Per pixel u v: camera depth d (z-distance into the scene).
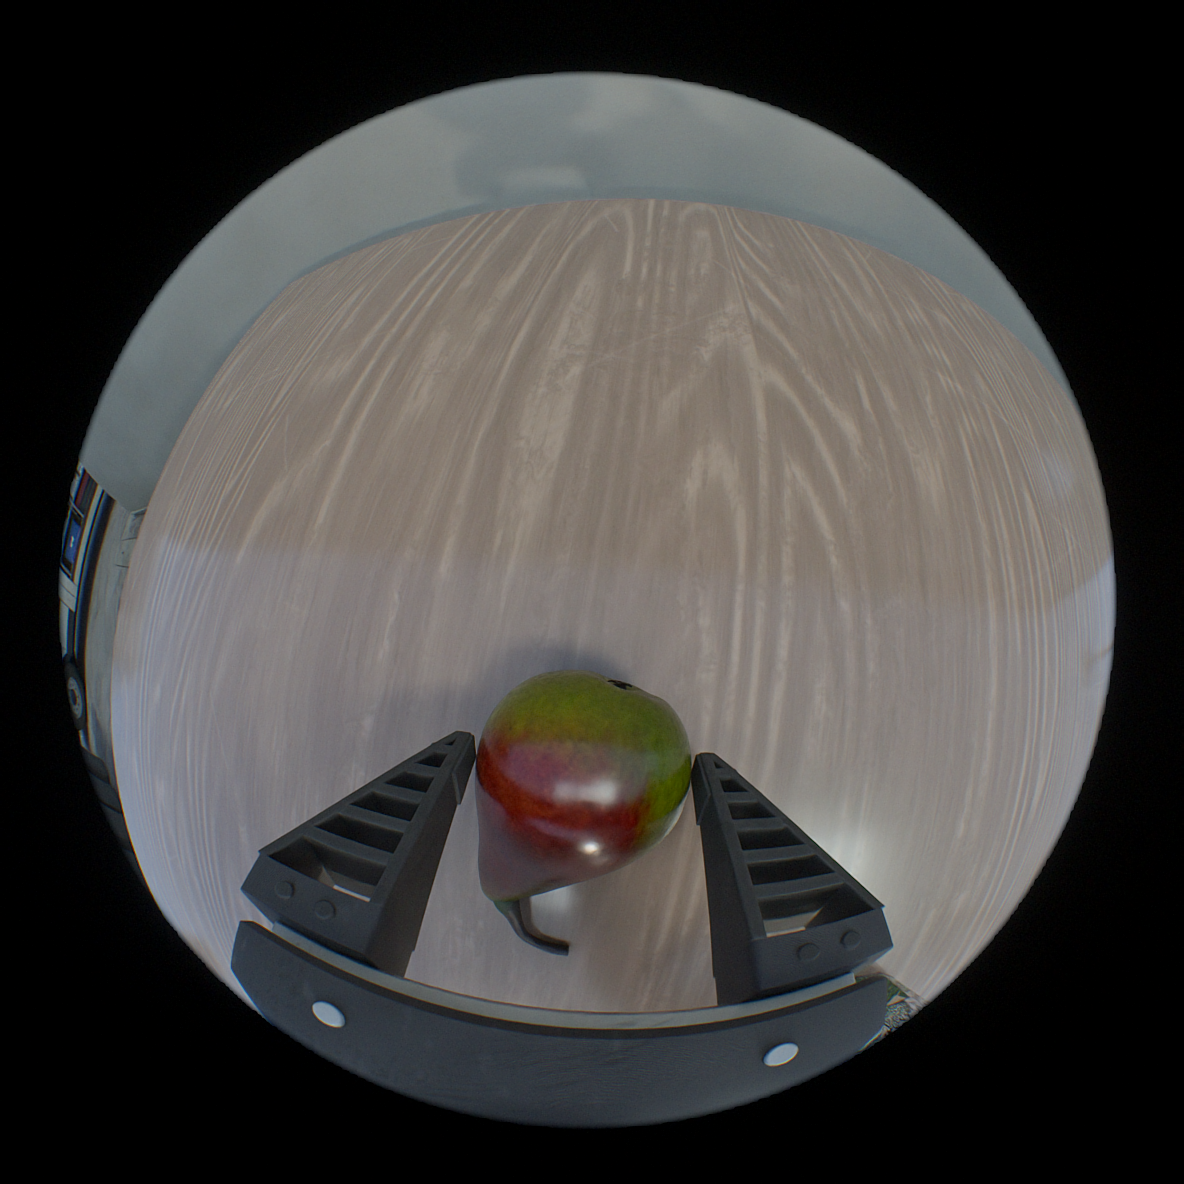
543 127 0.238
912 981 0.083
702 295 0.224
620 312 0.225
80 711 1.092
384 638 0.179
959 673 0.139
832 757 0.140
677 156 0.276
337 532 0.201
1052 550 0.140
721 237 0.254
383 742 0.165
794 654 0.155
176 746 0.179
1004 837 0.102
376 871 0.068
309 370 0.263
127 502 1.335
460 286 0.263
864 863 0.123
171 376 0.558
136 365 0.403
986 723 0.128
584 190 0.354
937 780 0.127
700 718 0.153
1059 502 0.146
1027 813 0.100
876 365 0.194
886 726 0.139
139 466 0.965
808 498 0.173
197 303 0.364
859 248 0.249
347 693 0.174
